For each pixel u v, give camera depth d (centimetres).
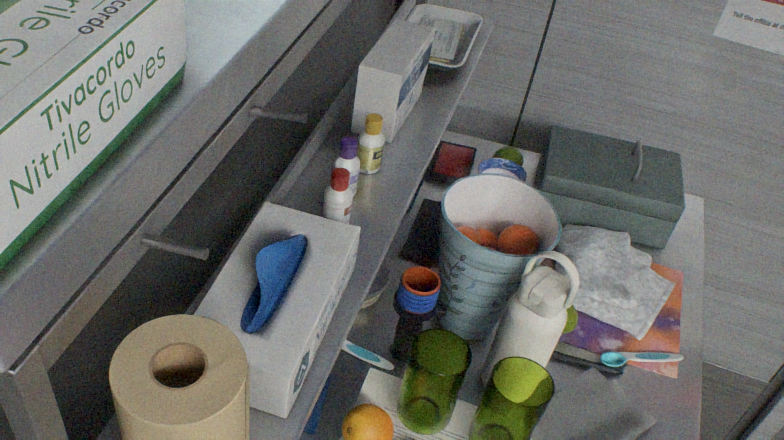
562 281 88.6
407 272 97.9
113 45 37.4
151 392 51.9
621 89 145.3
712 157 145.5
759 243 152.5
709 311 169.3
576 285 85.4
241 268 72.8
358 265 82.5
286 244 73.5
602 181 121.8
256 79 53.3
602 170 124.0
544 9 141.8
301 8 57.6
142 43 40.1
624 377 104.6
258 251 74.7
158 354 54.4
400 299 97.9
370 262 82.9
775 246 151.1
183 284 92.4
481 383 103.7
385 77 93.5
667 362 106.4
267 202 80.3
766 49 127.4
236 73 49.5
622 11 135.4
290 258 74.3
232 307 69.1
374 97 96.0
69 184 37.2
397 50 96.9
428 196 133.8
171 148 43.7
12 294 33.2
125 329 80.6
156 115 43.4
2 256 33.7
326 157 97.2
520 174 130.5
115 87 38.7
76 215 36.8
